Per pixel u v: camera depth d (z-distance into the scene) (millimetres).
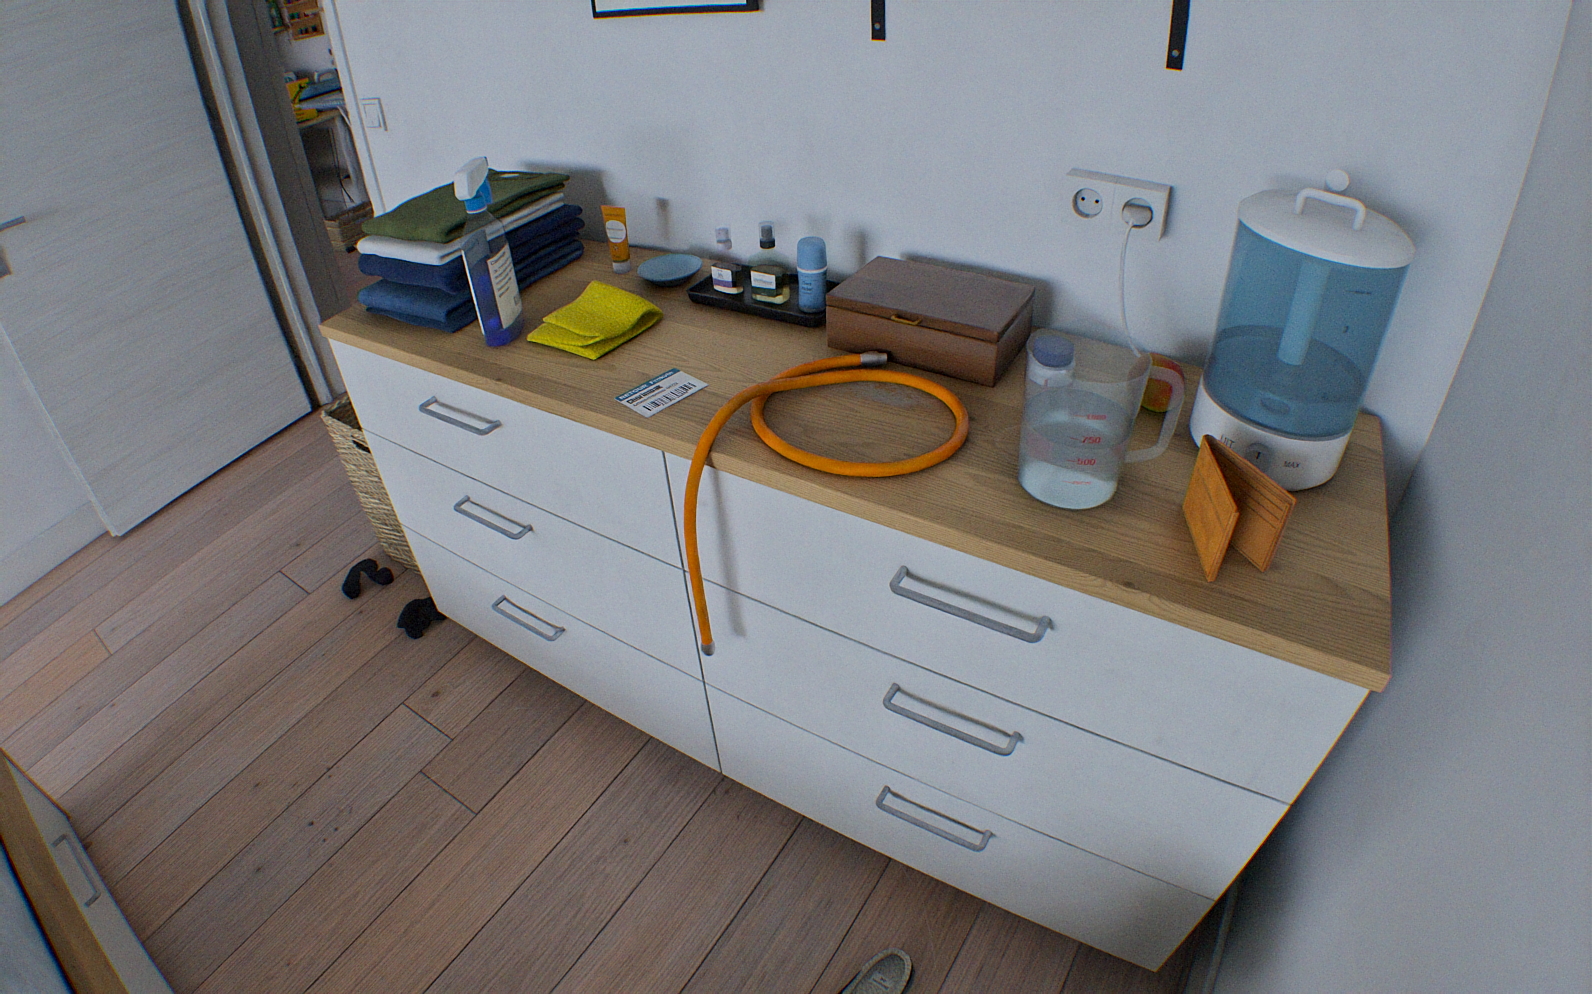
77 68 1657
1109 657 767
